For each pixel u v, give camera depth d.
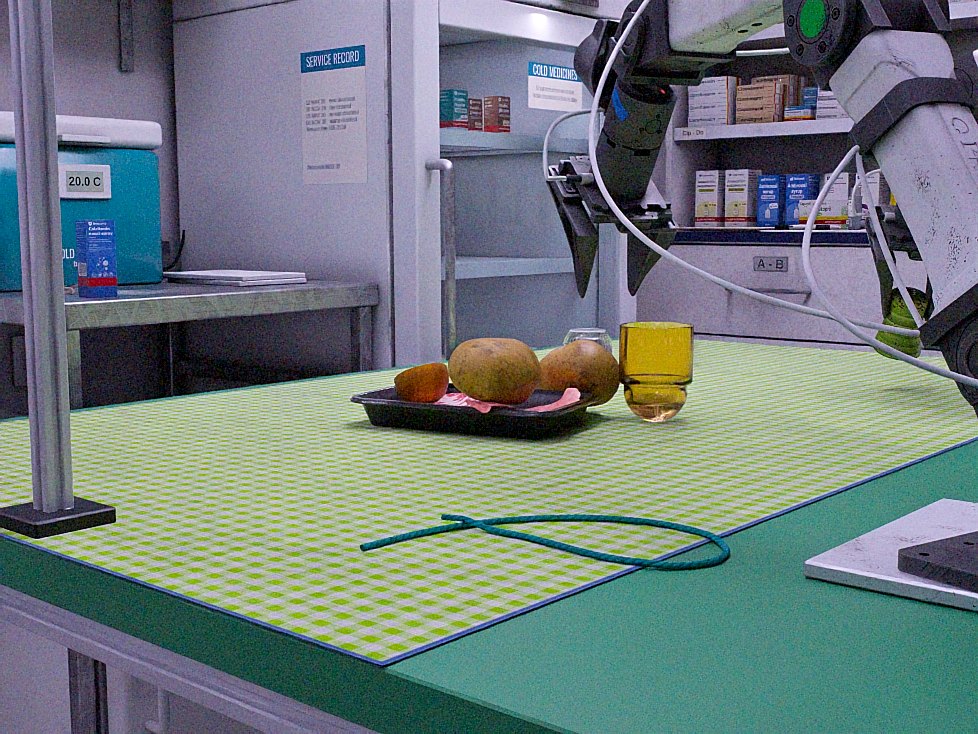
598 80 1.124
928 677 0.557
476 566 0.732
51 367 0.824
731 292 2.691
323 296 1.823
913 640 0.606
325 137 1.966
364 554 0.760
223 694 0.678
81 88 2.112
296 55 1.993
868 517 0.852
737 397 1.405
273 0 2.017
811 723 0.507
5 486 0.957
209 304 1.667
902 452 1.076
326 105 1.958
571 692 0.542
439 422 1.182
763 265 2.634
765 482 0.958
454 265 1.852
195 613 0.669
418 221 1.857
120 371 2.212
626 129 1.095
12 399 2.058
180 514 0.864
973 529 0.778
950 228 0.745
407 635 0.612
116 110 2.167
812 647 0.596
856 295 2.506
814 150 3.003
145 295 1.631
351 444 1.126
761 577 0.712
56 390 0.827
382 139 1.884
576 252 1.175
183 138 2.208
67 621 0.796
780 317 2.621
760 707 0.524
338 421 1.253
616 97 1.090
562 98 2.123
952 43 2.766
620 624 0.631
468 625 0.627
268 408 1.340
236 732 1.707
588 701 0.531
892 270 0.772
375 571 0.723
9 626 1.742
